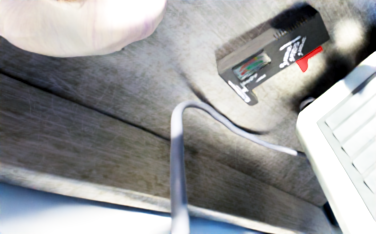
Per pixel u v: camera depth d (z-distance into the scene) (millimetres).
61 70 162
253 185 299
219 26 199
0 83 144
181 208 102
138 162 182
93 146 163
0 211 123
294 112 294
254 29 216
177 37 187
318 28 223
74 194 145
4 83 146
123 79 182
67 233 141
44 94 160
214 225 232
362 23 280
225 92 232
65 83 166
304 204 398
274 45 208
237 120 256
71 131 158
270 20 220
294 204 365
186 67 201
